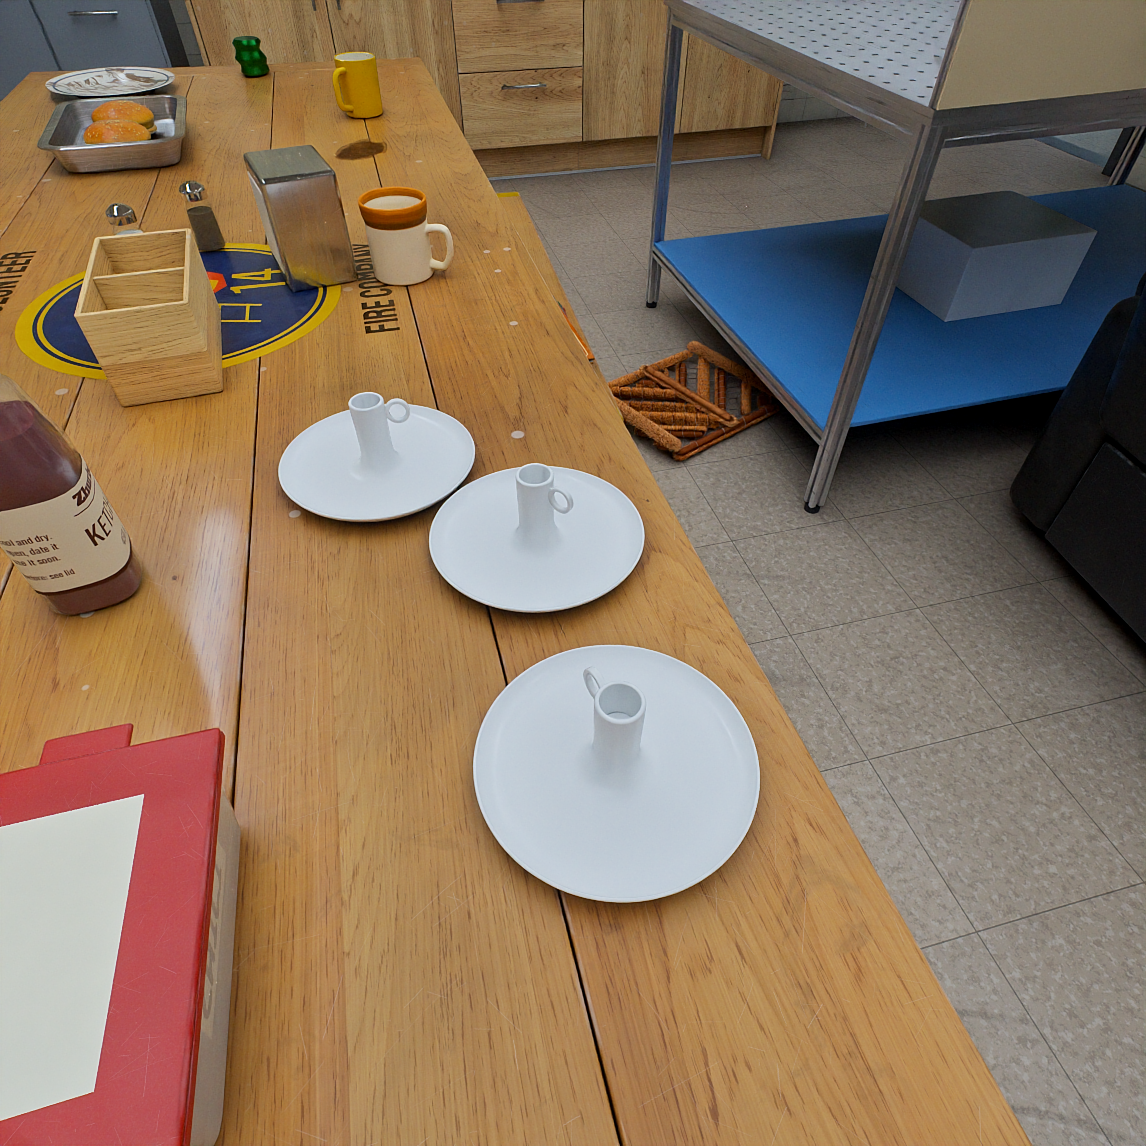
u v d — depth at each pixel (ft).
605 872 1.374
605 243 9.872
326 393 2.592
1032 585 5.395
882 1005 1.245
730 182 11.559
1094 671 4.846
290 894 1.371
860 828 4.076
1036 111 4.062
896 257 4.523
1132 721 4.577
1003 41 3.735
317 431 2.355
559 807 1.465
